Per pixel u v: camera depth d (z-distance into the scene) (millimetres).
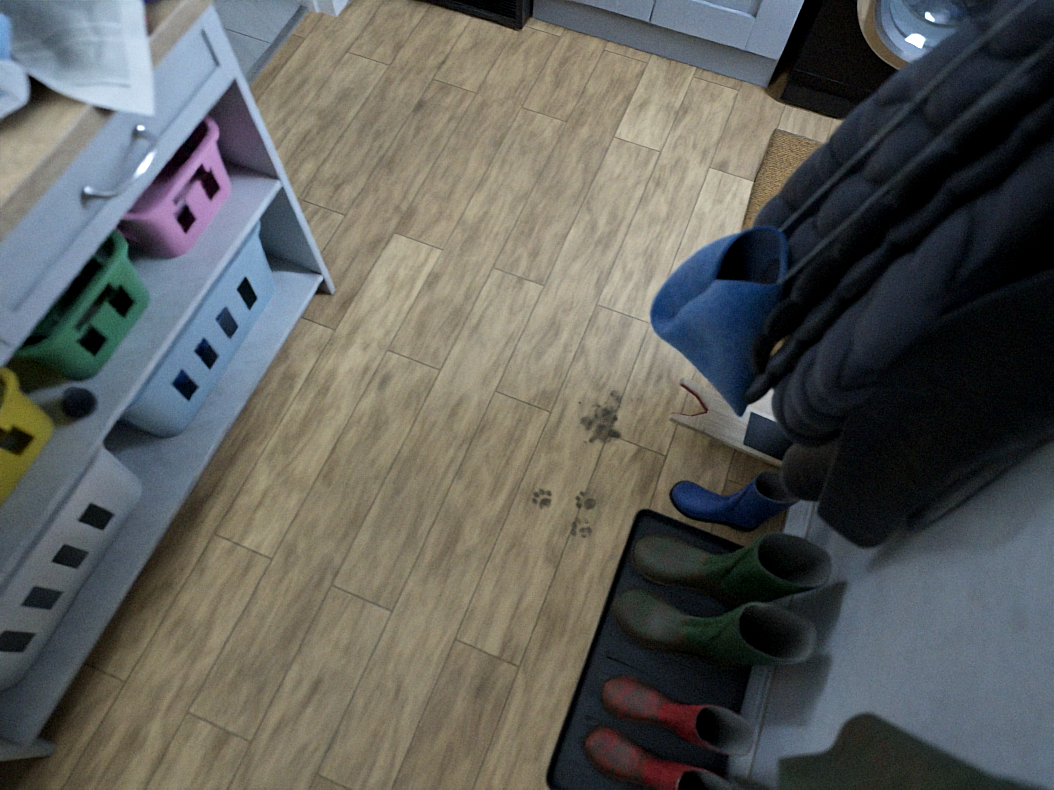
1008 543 797
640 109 2143
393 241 1922
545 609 1530
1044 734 639
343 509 1612
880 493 979
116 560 1458
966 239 717
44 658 1377
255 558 1562
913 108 839
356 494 1627
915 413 857
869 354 816
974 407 778
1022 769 650
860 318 840
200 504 1609
